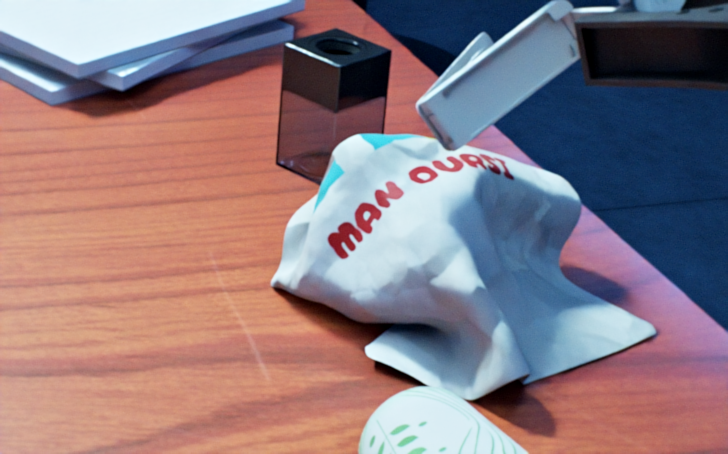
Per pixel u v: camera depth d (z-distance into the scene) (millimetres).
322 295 871
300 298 898
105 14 1156
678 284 2637
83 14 1152
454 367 846
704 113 3267
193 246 939
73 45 1102
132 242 937
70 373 815
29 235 934
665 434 812
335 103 992
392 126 1109
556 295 905
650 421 821
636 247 2737
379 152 880
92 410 789
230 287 902
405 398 720
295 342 858
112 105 1100
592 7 3759
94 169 1014
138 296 885
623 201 2886
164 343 846
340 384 827
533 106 3224
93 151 1036
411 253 839
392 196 866
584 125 3163
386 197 867
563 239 937
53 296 878
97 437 770
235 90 1140
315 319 880
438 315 842
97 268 908
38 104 1092
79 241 933
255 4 1200
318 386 824
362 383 829
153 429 779
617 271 957
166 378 818
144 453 762
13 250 918
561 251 972
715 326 910
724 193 2950
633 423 819
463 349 848
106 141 1051
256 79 1160
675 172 3010
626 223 2811
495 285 860
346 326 877
